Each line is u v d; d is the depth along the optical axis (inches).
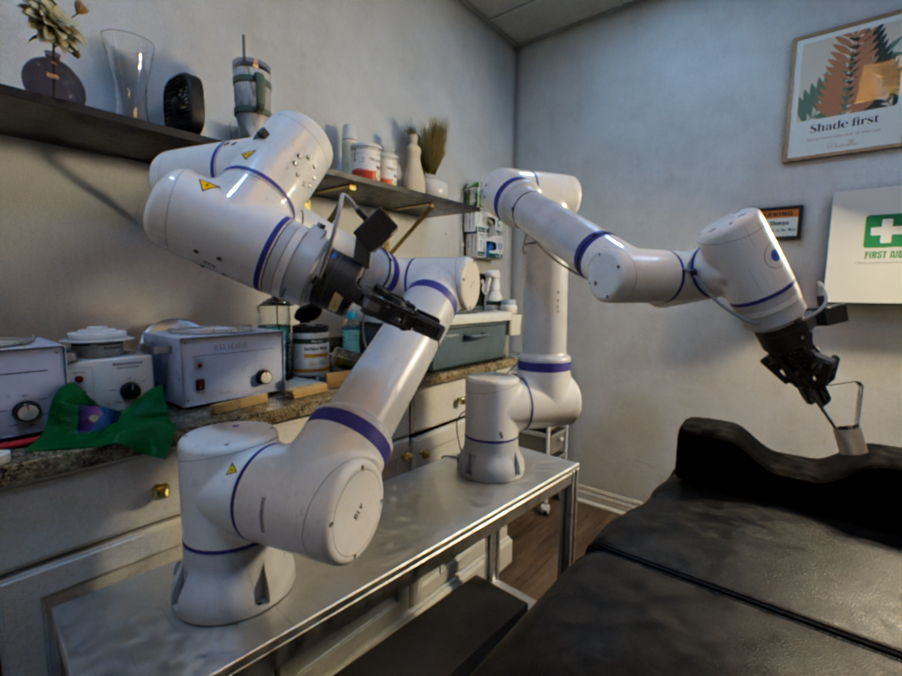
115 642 26.77
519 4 88.33
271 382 46.98
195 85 45.29
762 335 30.76
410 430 57.56
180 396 40.47
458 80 88.76
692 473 47.94
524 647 26.39
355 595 31.46
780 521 40.24
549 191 49.77
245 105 48.58
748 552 35.52
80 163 44.87
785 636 27.12
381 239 21.46
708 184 82.32
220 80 54.47
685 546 36.50
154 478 34.78
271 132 23.11
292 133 23.40
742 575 33.01
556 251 38.43
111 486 32.64
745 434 48.65
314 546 24.71
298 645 28.52
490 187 48.33
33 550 29.55
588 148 95.44
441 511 43.03
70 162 44.27
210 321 55.71
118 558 33.32
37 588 29.85
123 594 30.96
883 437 70.34
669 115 85.40
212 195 20.24
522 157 105.19
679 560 34.93
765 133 76.54
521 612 53.16
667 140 85.95
